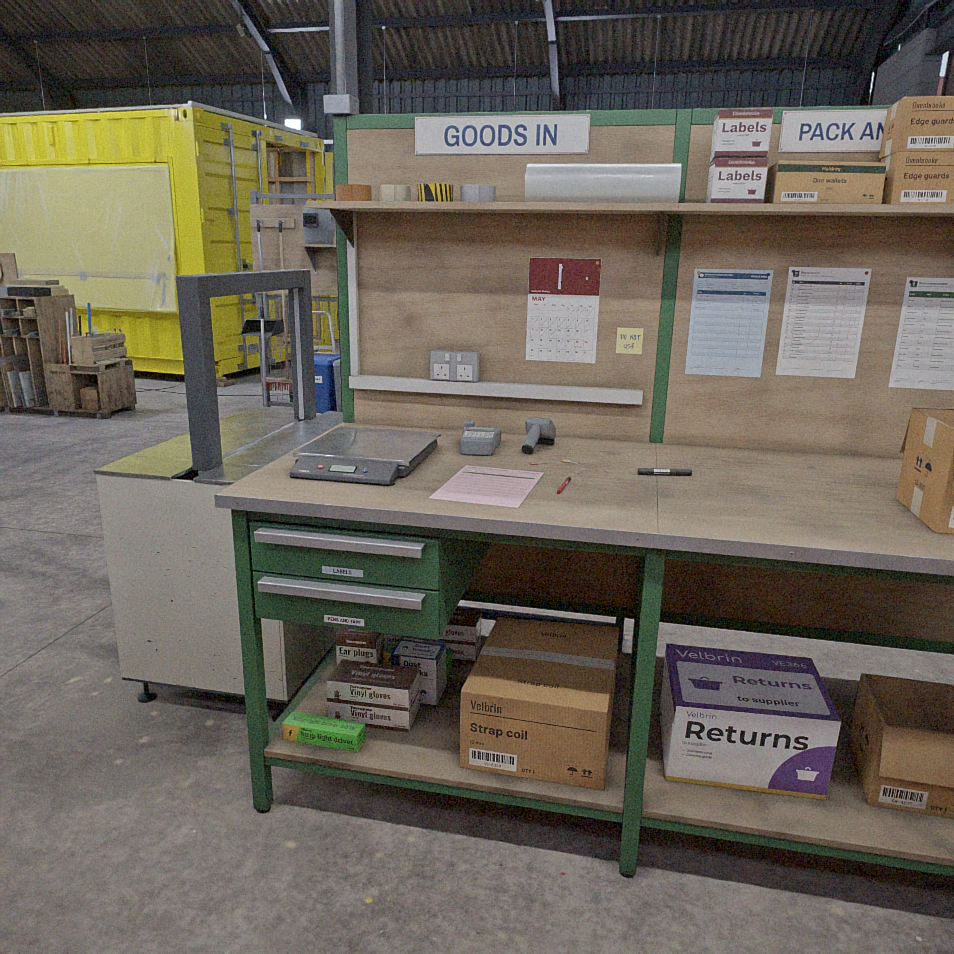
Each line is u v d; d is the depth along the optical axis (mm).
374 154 2297
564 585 2547
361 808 2107
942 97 1809
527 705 1874
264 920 1754
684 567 2443
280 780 2211
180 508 2305
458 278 2345
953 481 1570
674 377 2290
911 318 2113
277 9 12078
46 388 6640
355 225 2355
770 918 1782
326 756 2000
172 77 13996
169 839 1986
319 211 5928
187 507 2299
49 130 8052
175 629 2432
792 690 1936
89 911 1769
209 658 2435
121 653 2505
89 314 6888
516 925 1752
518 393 2364
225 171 7996
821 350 2183
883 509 1777
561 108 12750
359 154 2306
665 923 1764
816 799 1874
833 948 1708
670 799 1865
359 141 2296
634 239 2209
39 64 13791
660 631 3111
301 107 13816
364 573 1798
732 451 2266
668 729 1973
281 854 1944
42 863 1903
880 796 1844
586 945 1705
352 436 2174
